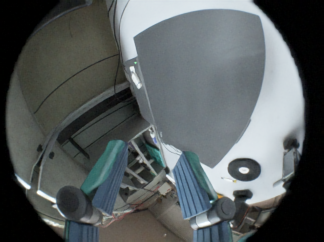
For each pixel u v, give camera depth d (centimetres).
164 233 126.6
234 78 7.0
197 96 13.1
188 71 11.6
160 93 19.5
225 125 11.5
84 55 27.1
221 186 22.3
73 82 29.1
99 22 20.9
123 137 37.8
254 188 7.5
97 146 36.1
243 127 8.7
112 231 49.5
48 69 14.5
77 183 21.3
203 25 5.3
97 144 37.2
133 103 41.1
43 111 19.0
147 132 51.3
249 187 9.5
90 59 30.5
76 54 23.6
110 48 34.5
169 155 51.9
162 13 8.6
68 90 28.5
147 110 30.8
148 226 137.3
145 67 17.7
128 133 39.3
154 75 17.4
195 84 12.1
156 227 152.2
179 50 10.3
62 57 18.3
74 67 26.2
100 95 33.3
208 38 6.3
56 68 18.4
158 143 49.8
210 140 15.8
